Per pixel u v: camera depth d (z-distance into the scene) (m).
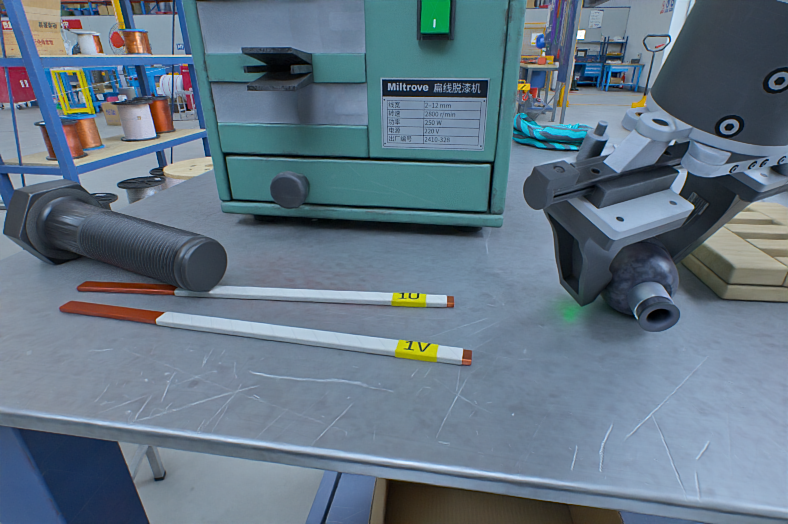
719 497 0.136
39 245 0.273
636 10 13.667
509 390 0.179
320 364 0.194
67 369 0.191
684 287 0.258
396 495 0.864
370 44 0.275
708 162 0.158
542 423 0.163
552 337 0.213
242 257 0.298
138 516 0.318
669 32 11.238
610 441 0.155
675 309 0.198
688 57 0.155
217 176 0.331
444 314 0.232
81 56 1.880
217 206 0.399
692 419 0.165
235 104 0.337
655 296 0.203
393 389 0.180
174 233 0.240
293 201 0.299
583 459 0.148
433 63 0.274
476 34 0.264
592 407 0.170
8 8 1.599
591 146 0.178
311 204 0.334
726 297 0.244
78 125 2.116
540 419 0.165
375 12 0.267
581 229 0.170
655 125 0.157
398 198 0.316
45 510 0.253
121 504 0.301
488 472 0.144
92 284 0.255
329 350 0.204
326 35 0.324
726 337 0.213
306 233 0.338
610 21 14.489
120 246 0.245
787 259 0.242
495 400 0.174
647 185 0.167
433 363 0.195
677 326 0.221
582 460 0.148
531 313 0.233
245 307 0.238
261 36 0.371
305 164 0.316
